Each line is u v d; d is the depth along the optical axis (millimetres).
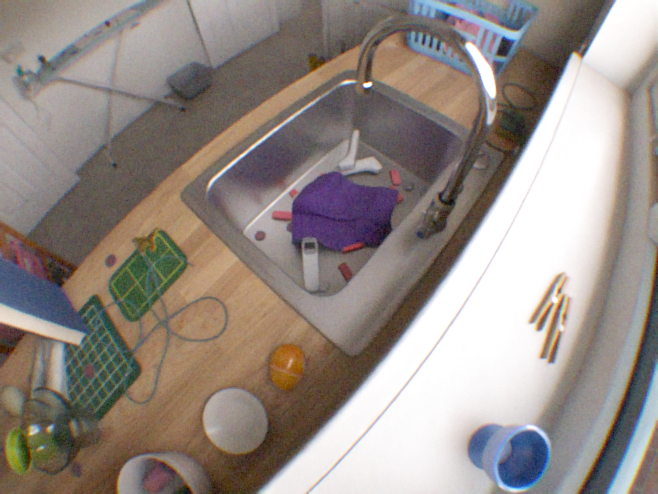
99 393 424
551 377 216
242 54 2382
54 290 467
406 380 227
